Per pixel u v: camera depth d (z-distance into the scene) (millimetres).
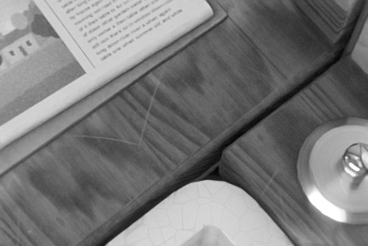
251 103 614
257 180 598
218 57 625
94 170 594
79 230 580
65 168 594
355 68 628
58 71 600
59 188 589
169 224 596
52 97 593
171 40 614
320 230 587
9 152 590
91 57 604
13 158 589
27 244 576
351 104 619
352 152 578
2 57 602
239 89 618
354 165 575
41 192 588
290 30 634
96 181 592
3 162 588
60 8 616
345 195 588
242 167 600
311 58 627
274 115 614
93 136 602
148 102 612
